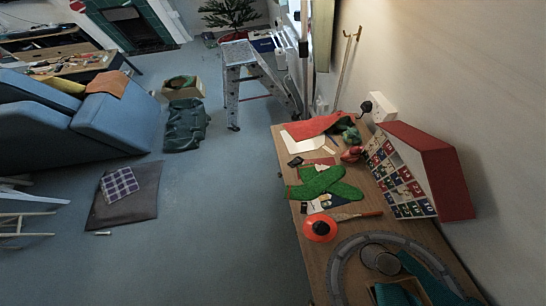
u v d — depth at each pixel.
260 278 1.104
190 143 1.685
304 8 0.536
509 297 0.392
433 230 0.528
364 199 0.596
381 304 0.400
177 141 1.772
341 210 0.582
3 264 1.272
